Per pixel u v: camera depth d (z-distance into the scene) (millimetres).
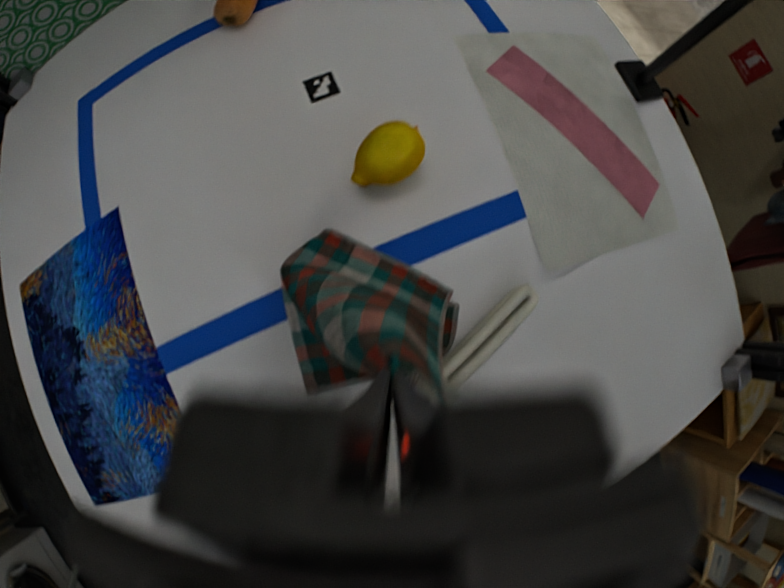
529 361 336
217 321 317
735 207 932
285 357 320
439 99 339
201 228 318
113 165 312
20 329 294
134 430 304
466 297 334
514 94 345
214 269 318
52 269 301
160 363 310
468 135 340
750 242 669
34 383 293
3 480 1021
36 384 294
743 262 613
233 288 319
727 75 690
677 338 351
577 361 340
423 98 338
